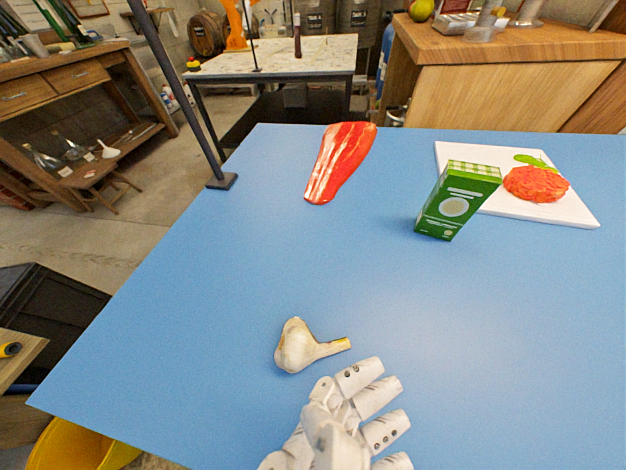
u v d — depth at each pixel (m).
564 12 0.661
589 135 0.526
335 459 0.059
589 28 0.564
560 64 0.523
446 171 0.271
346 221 0.388
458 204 0.287
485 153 0.482
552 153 0.486
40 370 0.841
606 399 0.209
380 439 0.118
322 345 0.239
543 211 0.358
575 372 0.225
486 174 0.256
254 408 0.222
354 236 0.364
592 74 0.526
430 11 0.785
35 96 1.389
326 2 2.646
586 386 0.217
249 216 0.412
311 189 0.442
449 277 0.304
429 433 0.202
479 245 0.336
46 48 1.568
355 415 0.119
